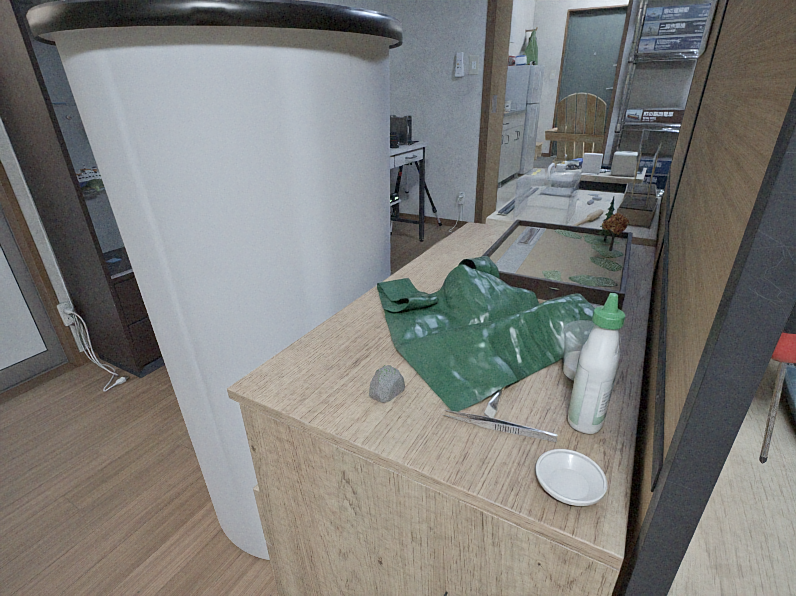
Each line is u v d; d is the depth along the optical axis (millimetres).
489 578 421
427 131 3447
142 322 1731
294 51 607
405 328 624
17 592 1036
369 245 837
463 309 659
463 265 700
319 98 652
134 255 769
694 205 504
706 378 249
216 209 665
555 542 360
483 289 673
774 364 605
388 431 456
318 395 510
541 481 378
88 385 1759
